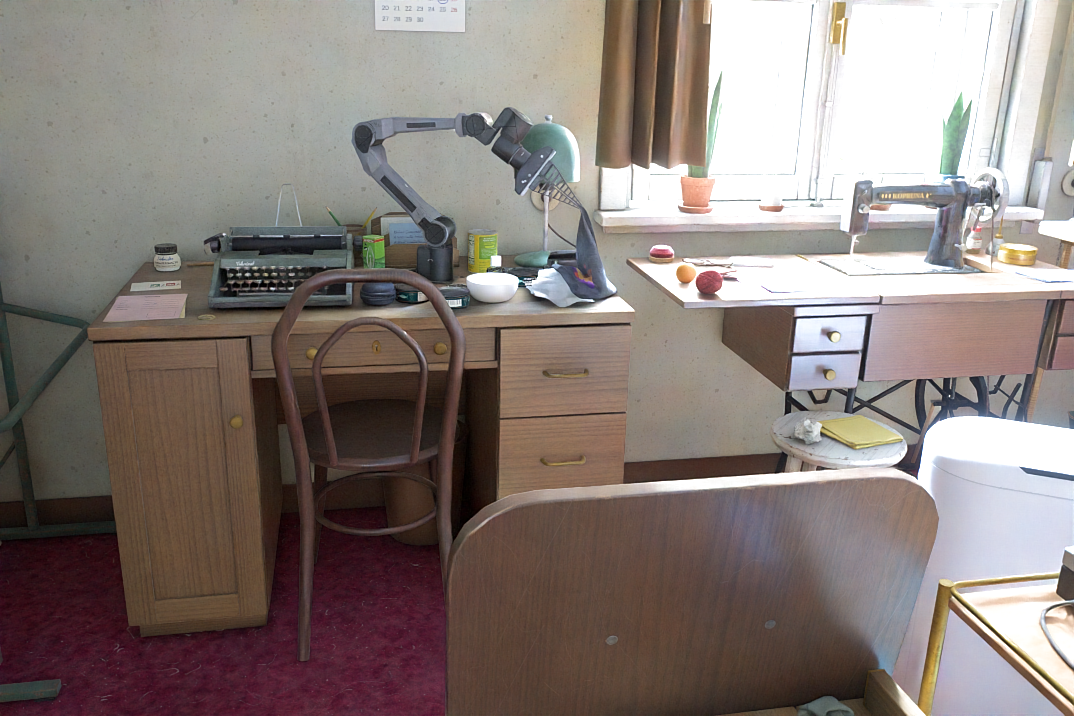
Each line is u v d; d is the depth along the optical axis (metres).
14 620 2.260
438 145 2.566
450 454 2.102
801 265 2.585
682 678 1.125
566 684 1.093
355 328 2.030
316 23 2.413
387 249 2.462
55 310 2.506
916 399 2.917
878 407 3.096
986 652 1.897
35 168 2.391
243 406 2.031
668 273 2.459
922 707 1.202
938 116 2.788
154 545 2.095
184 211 2.492
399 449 2.134
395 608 2.343
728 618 1.091
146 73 2.373
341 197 2.559
